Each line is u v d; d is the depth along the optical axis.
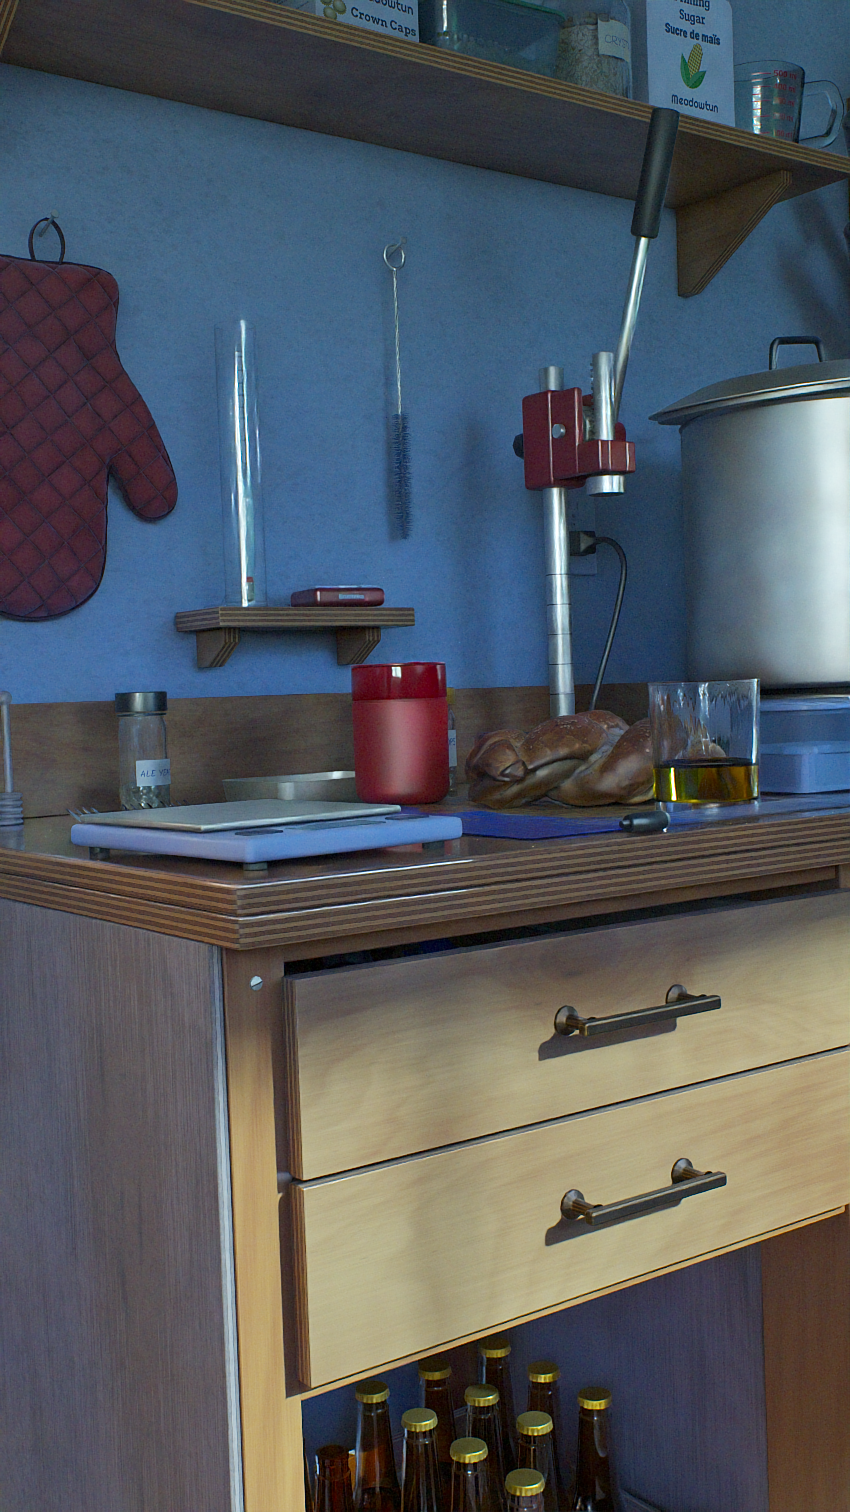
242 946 0.818
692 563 1.571
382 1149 0.885
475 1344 1.554
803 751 1.281
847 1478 1.171
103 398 1.379
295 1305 0.868
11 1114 1.086
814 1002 1.104
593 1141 0.981
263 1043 0.858
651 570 1.818
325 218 1.548
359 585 1.577
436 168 1.628
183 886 0.859
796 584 1.463
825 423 1.446
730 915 1.052
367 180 1.578
